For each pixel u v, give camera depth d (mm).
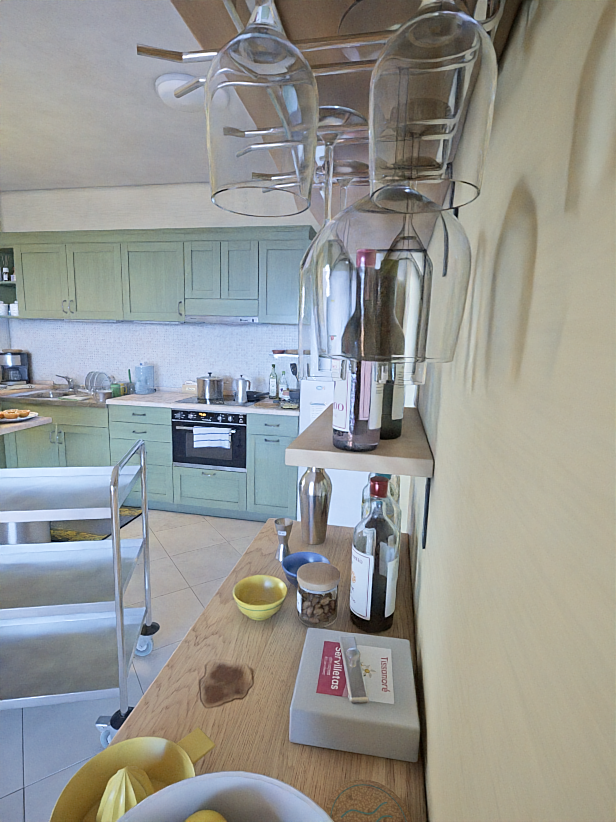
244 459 3227
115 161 3173
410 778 521
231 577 942
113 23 1752
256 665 693
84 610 1393
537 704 180
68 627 1800
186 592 2411
